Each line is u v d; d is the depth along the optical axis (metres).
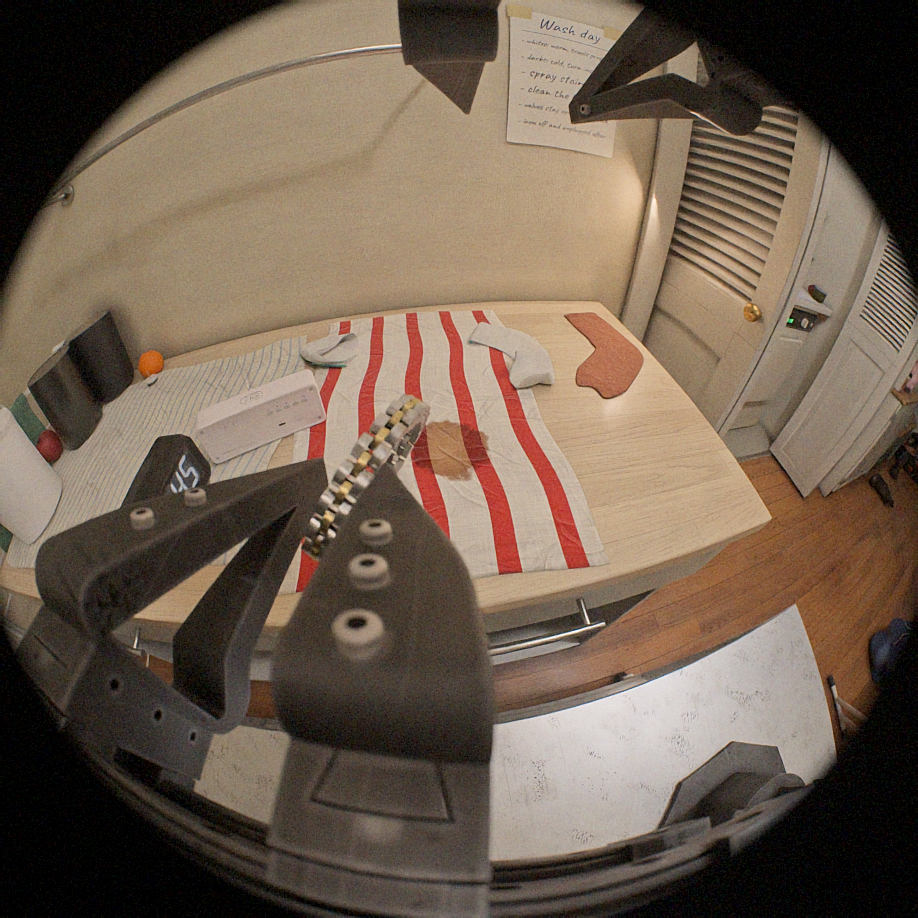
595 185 0.486
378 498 0.065
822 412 1.110
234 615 0.060
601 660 0.940
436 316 0.605
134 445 0.403
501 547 0.312
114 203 0.301
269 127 0.327
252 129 0.320
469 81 0.060
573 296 0.669
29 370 0.422
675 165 0.428
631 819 0.194
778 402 1.504
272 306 0.575
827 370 1.030
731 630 0.937
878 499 1.219
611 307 0.697
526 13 0.221
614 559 0.301
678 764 0.229
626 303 0.681
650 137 0.401
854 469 1.065
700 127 0.351
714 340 0.549
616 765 0.243
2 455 0.193
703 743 0.238
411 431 0.126
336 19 0.201
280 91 0.283
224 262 0.481
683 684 0.293
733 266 0.447
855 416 0.907
